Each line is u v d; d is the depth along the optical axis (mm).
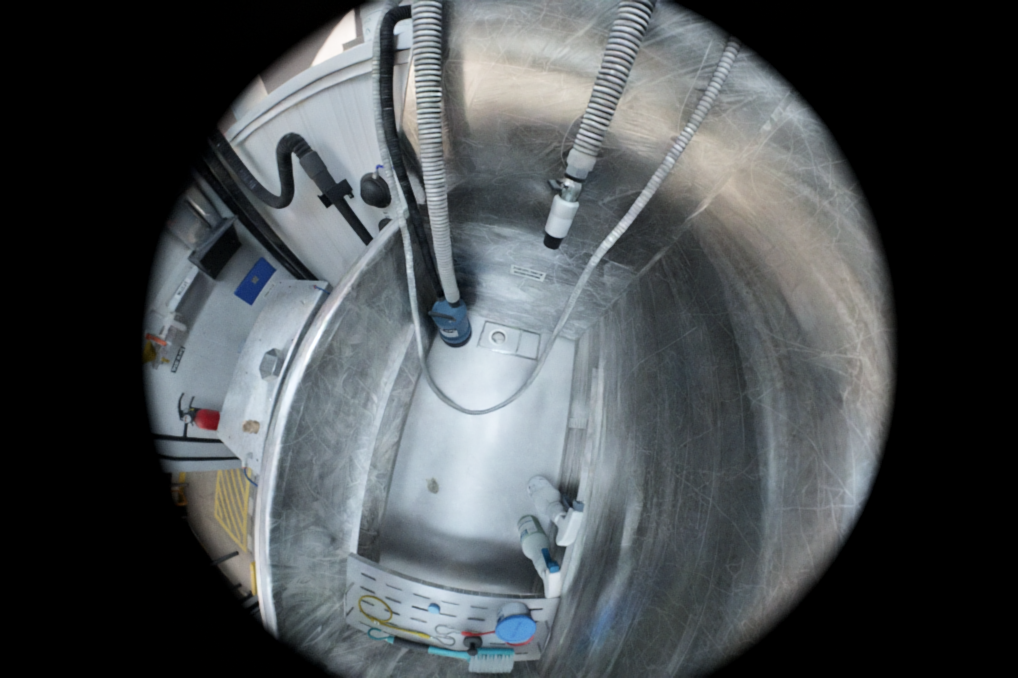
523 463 494
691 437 165
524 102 123
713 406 149
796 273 65
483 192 253
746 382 115
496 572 343
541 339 659
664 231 239
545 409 567
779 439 68
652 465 209
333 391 210
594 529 260
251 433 138
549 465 502
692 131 88
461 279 481
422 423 490
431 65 65
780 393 78
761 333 105
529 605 204
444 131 160
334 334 200
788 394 70
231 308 277
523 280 446
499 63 80
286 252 377
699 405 168
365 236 343
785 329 80
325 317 178
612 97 86
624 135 135
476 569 339
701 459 141
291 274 496
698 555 85
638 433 262
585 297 455
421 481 424
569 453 486
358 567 176
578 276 396
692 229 204
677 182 162
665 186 175
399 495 394
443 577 309
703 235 183
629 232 266
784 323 81
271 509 75
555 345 659
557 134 156
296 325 246
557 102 118
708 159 114
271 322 231
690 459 155
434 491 406
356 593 141
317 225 338
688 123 83
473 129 159
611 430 338
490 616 181
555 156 185
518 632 143
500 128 157
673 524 134
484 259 402
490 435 512
